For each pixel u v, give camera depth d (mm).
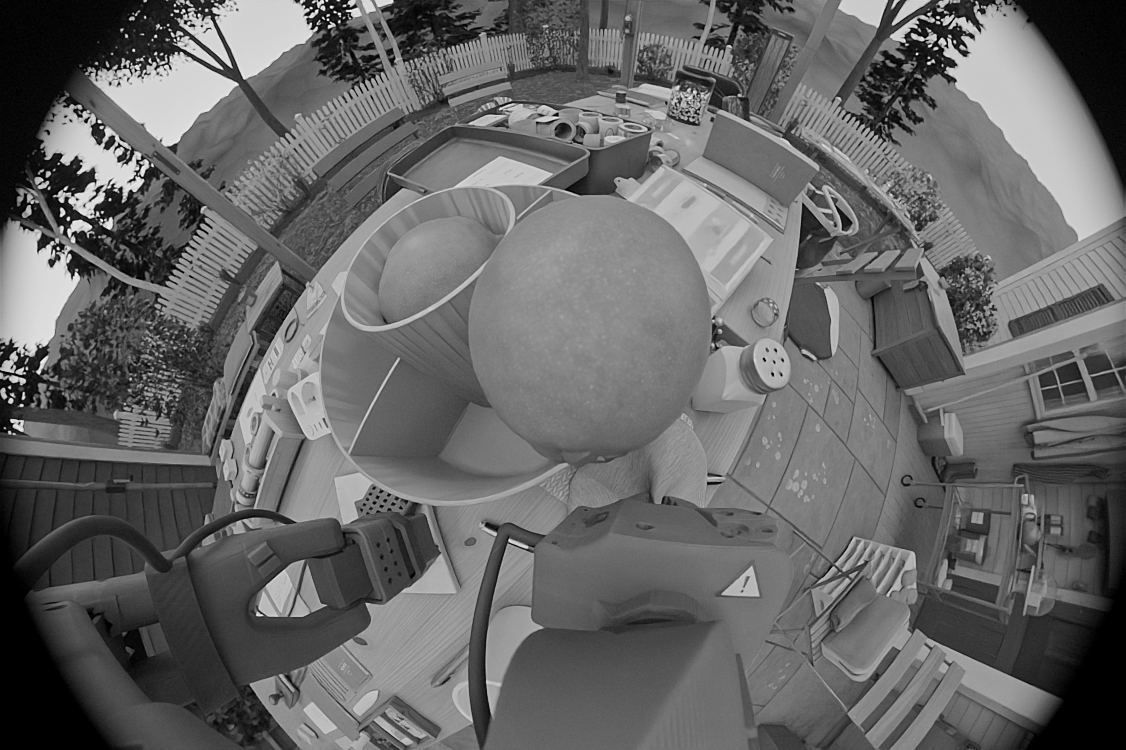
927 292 498
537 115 251
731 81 347
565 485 203
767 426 915
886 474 764
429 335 73
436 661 149
